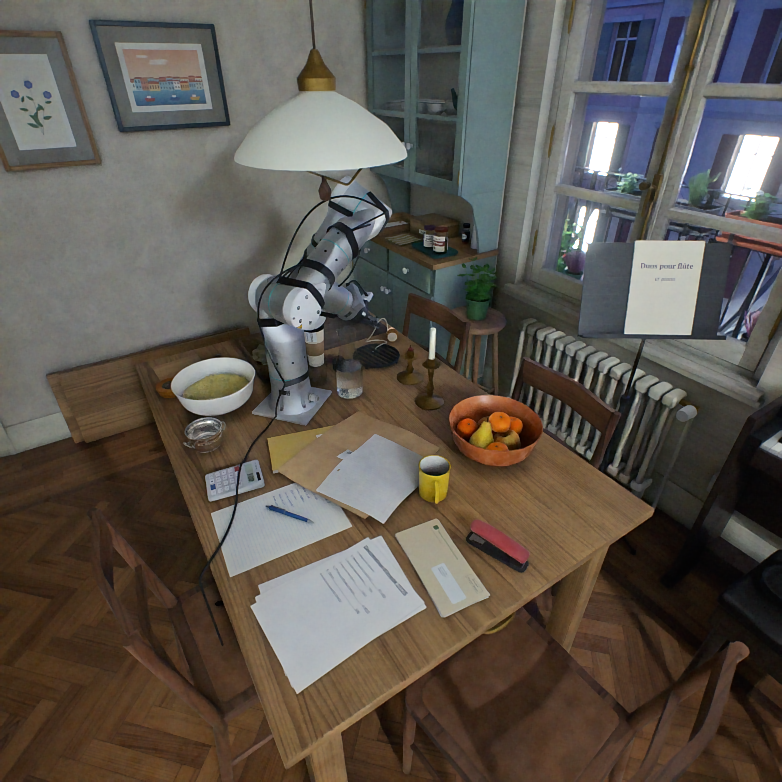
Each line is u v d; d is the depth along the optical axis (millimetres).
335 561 1092
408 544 1125
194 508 1230
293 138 948
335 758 995
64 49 1929
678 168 1772
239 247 2691
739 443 1502
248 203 2608
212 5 2135
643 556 1983
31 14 1853
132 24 2003
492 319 2350
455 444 1348
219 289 2740
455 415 1411
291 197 2718
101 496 2285
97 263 2357
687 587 1863
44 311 2331
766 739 1441
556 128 2145
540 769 1009
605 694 1133
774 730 1460
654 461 2081
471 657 1202
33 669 1625
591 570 1334
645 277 1507
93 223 2273
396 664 904
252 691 1144
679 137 1735
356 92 2642
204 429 1464
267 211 2682
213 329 2831
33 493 2304
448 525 1179
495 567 1078
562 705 1110
